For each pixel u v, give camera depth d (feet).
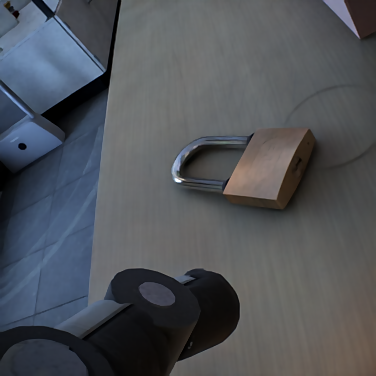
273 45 1.106
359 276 0.639
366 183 0.726
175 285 0.321
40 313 4.968
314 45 1.016
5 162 7.315
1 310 5.435
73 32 6.643
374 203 0.695
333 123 0.844
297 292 0.684
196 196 0.940
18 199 6.886
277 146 0.824
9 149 7.116
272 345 0.653
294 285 0.694
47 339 0.221
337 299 0.638
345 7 0.890
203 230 0.873
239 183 0.831
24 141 7.016
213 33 1.312
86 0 7.635
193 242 0.869
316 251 0.708
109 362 0.229
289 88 0.976
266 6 1.242
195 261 0.838
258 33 1.178
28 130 6.862
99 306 0.274
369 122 0.795
